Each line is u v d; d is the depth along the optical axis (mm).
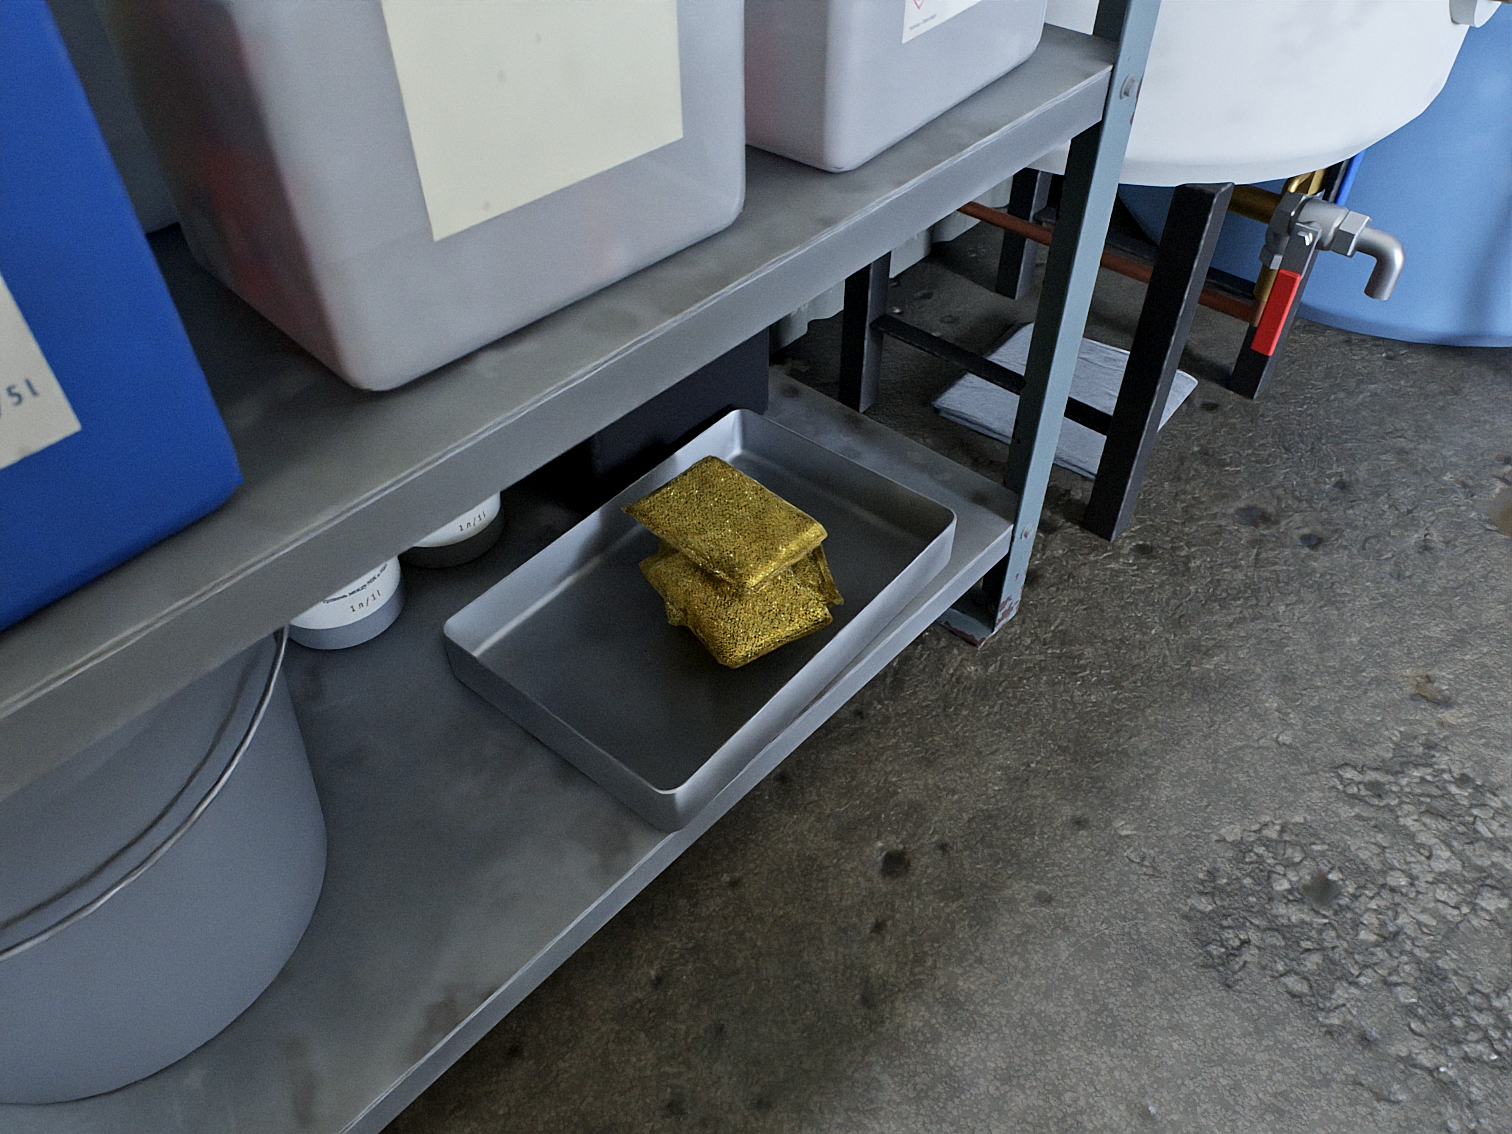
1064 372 750
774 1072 672
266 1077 556
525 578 753
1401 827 783
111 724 330
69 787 398
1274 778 813
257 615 351
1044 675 885
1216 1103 655
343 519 358
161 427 321
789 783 816
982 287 1292
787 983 710
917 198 518
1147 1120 650
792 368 1183
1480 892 747
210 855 492
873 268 1013
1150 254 1134
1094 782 813
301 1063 560
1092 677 882
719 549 723
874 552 809
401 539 381
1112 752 831
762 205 493
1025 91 575
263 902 550
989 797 805
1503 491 1029
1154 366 863
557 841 648
